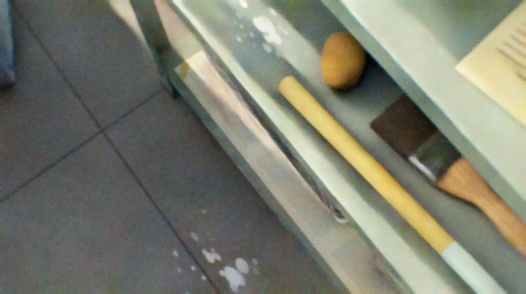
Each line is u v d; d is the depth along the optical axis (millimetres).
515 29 565
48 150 1545
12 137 1562
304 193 1370
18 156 1546
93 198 1501
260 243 1441
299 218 1355
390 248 926
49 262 1463
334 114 993
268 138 1412
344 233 1338
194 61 1480
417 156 946
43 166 1534
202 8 1065
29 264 1465
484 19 573
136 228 1472
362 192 953
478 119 546
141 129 1543
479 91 553
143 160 1519
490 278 885
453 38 570
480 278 883
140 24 1390
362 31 588
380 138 976
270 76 1019
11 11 1670
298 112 998
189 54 1487
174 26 1619
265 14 1053
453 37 570
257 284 1415
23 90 1598
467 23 573
